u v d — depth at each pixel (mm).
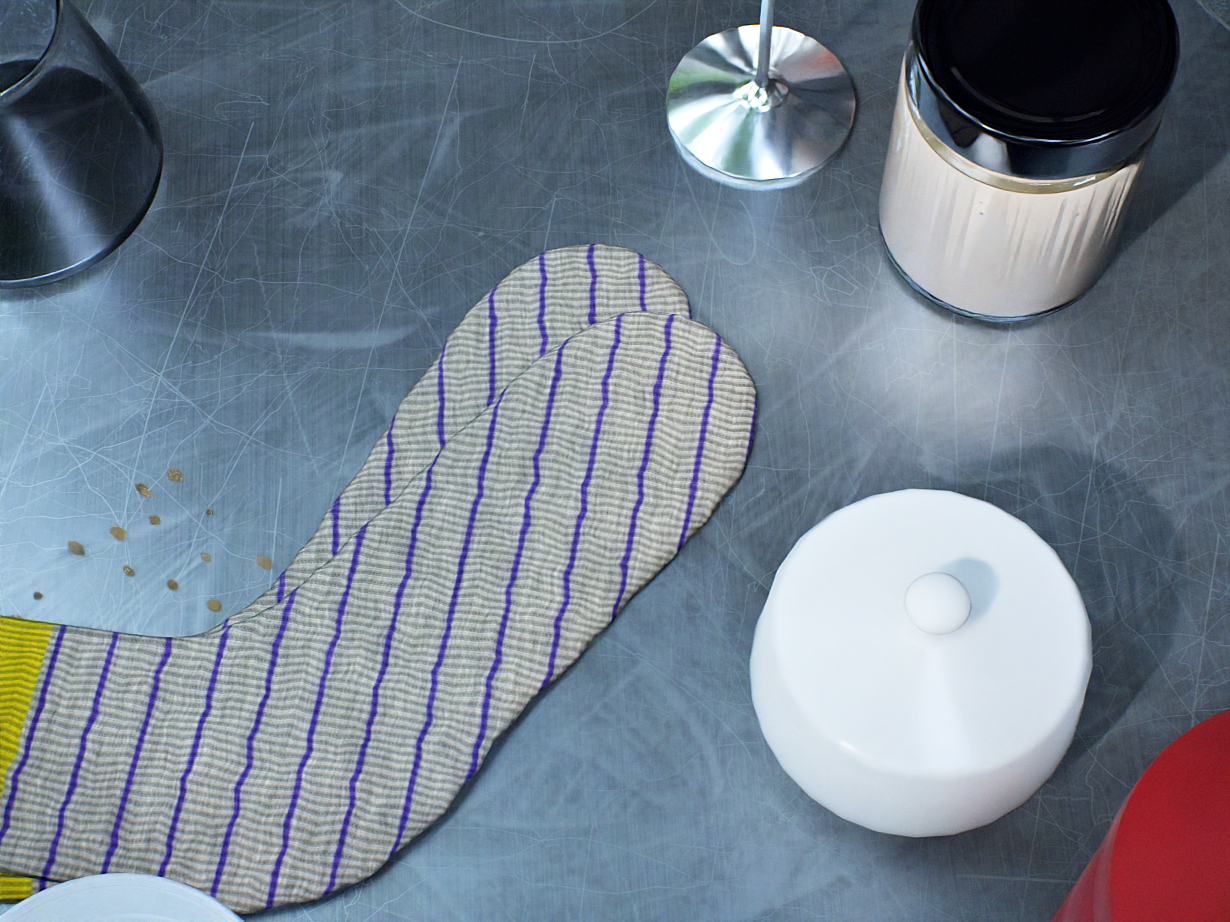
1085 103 589
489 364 664
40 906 490
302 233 690
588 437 649
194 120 709
